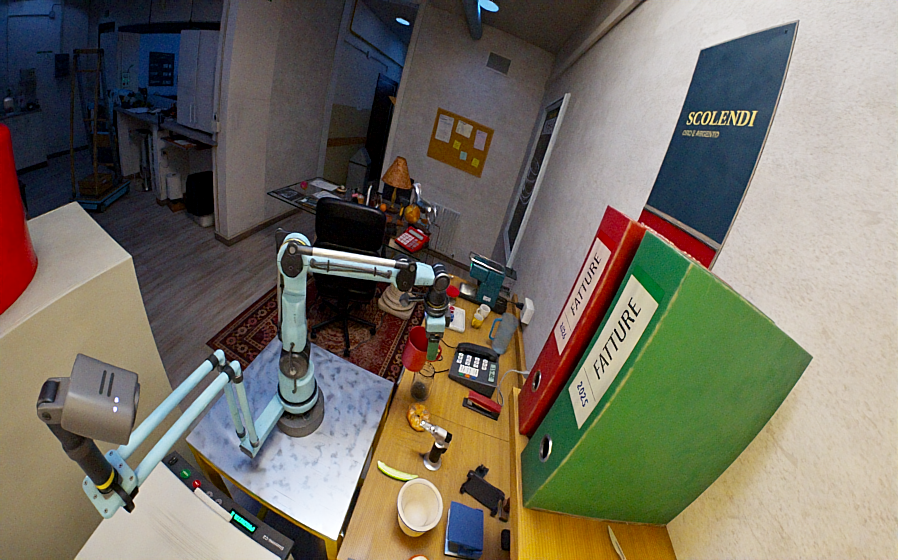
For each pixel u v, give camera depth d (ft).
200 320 5.480
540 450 1.031
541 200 6.177
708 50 1.450
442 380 3.511
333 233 5.198
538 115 10.322
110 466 0.464
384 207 8.782
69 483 0.636
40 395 0.236
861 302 0.406
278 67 7.779
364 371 3.009
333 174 14.549
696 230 1.443
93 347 0.942
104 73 4.576
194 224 8.177
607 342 0.826
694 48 1.640
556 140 6.179
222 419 1.850
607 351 0.811
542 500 0.955
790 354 0.579
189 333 5.045
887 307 0.299
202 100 6.513
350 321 7.922
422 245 7.478
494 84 10.455
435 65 10.440
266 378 2.383
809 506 0.413
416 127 11.511
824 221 0.600
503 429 3.187
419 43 10.153
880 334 0.314
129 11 6.065
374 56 14.163
